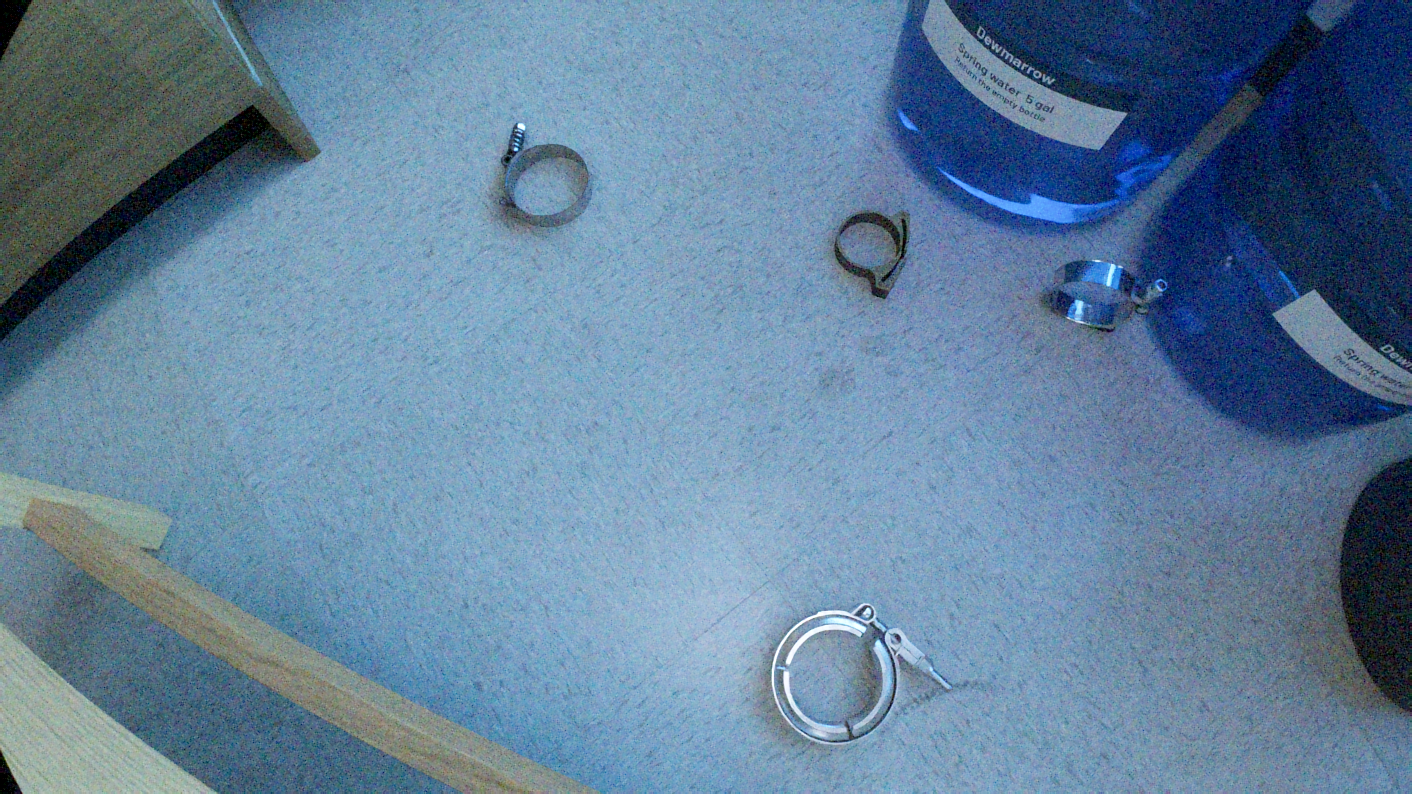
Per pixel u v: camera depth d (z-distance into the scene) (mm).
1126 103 424
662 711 503
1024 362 572
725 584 527
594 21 676
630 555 534
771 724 499
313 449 560
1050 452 551
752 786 488
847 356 576
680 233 609
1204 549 527
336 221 619
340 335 588
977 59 460
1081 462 548
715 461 553
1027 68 434
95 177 480
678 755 494
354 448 560
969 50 461
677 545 535
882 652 490
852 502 543
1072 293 588
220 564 535
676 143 634
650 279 597
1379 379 403
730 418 562
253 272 607
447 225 615
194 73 477
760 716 501
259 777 489
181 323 594
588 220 614
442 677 511
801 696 504
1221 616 513
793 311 587
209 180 636
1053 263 596
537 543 537
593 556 534
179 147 515
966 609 519
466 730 402
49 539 397
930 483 546
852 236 606
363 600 527
